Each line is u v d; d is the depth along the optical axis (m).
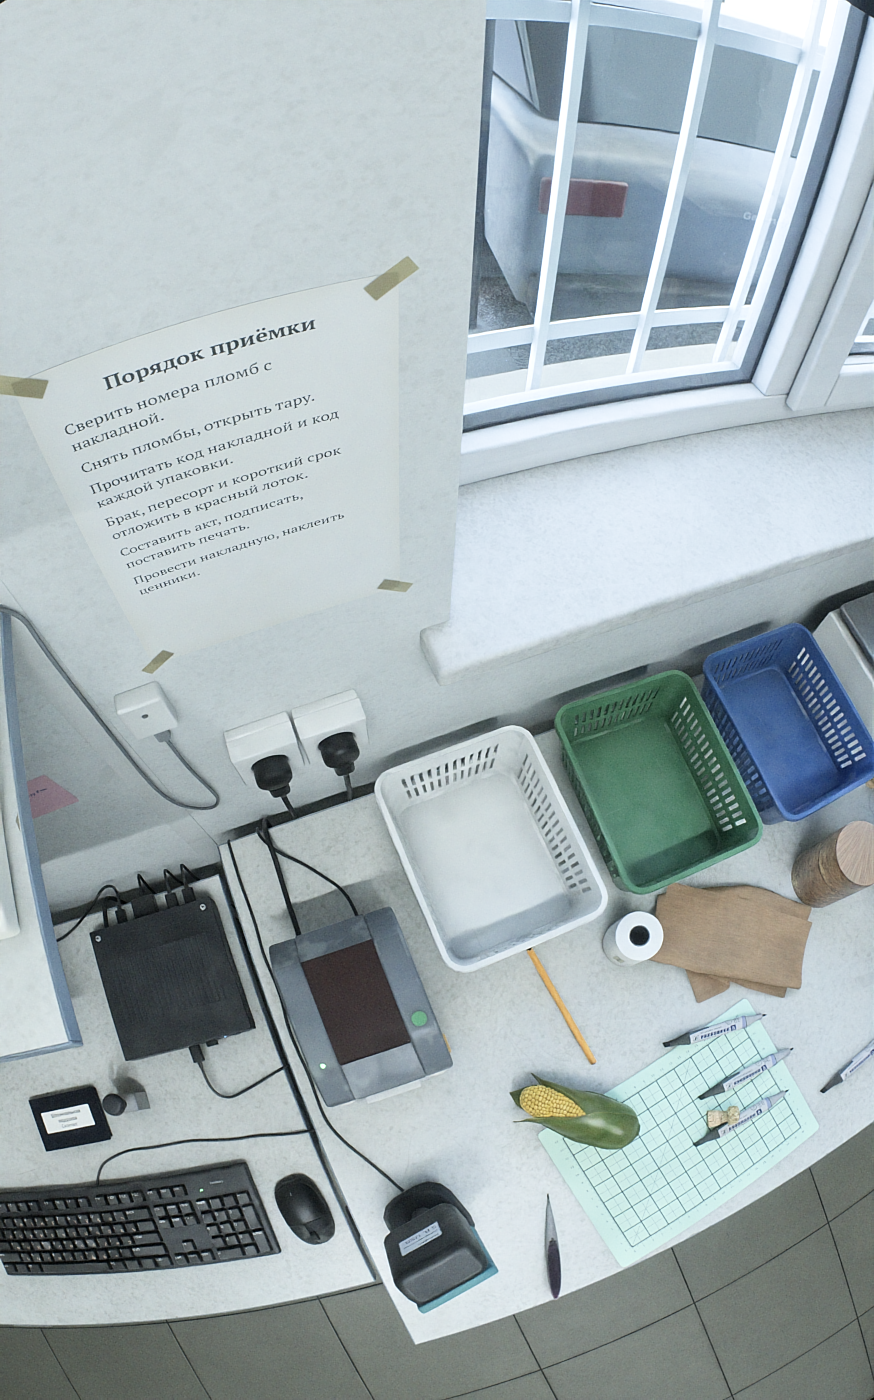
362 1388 1.133
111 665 0.552
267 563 0.522
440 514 0.548
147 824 0.839
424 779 0.866
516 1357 1.178
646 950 0.769
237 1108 0.825
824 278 0.613
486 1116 0.743
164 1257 0.703
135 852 0.901
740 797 0.826
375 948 0.702
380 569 0.580
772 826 0.892
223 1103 0.827
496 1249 0.667
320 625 0.619
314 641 0.637
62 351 0.306
